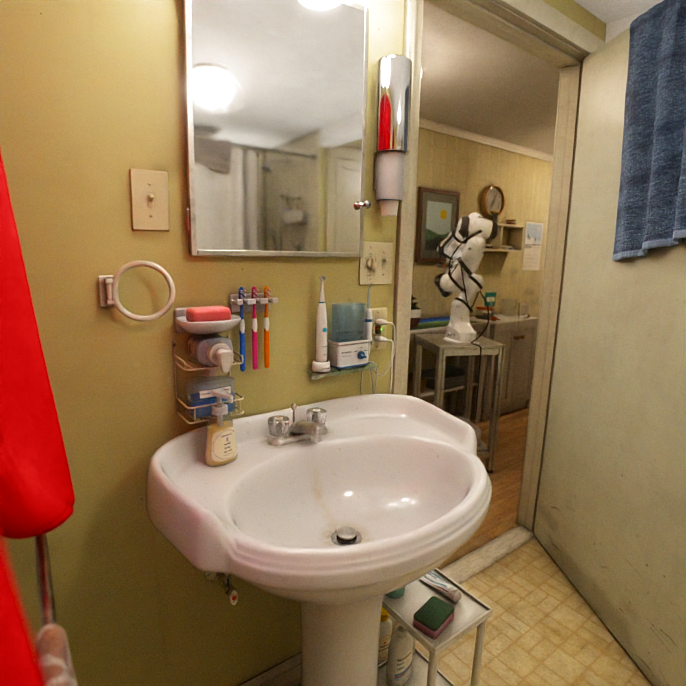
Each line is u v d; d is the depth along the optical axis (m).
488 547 1.963
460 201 3.413
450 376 3.541
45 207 0.766
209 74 0.863
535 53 1.644
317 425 0.974
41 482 0.602
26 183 0.744
